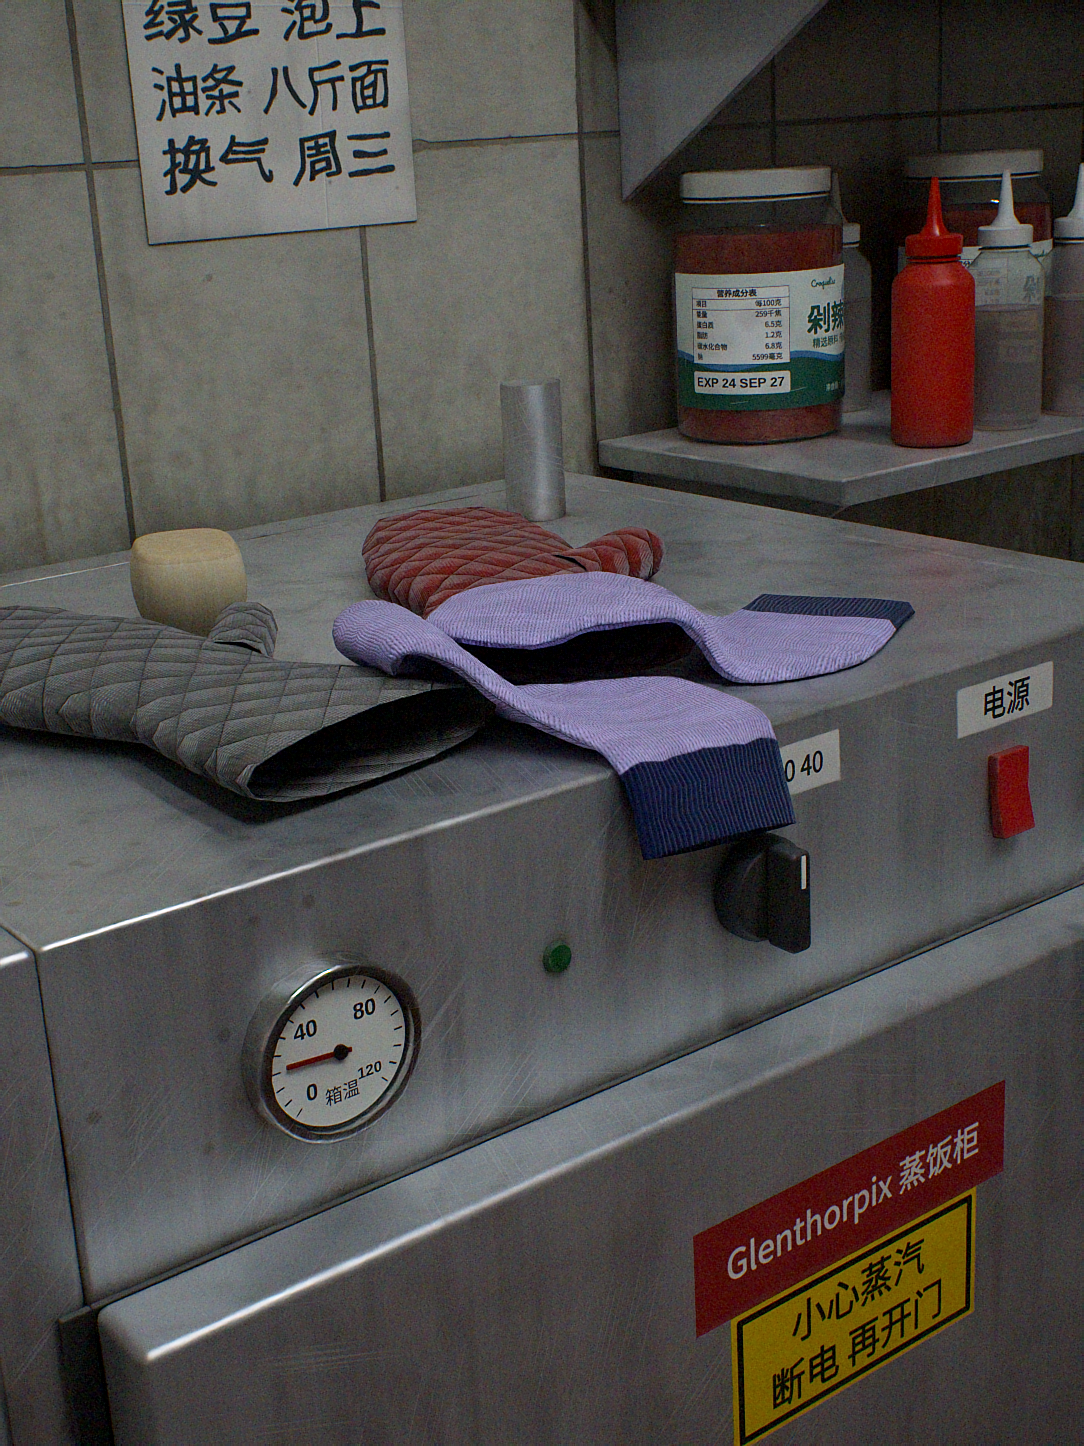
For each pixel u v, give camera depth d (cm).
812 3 127.3
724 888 82.2
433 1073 75.3
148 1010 66.8
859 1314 88.1
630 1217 77.4
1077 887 98.1
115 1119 66.9
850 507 169.9
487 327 142.0
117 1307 67.1
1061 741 96.0
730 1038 84.1
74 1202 66.7
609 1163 76.0
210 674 82.6
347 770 79.0
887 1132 86.6
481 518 112.4
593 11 141.9
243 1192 70.9
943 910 93.0
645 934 80.9
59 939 64.3
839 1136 84.6
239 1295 67.4
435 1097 75.6
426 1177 74.3
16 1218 65.3
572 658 93.6
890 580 106.0
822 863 86.9
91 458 125.1
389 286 136.1
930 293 135.6
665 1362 80.6
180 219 125.1
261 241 129.3
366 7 130.2
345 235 133.1
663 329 152.4
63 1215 66.4
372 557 106.5
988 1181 92.3
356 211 133.0
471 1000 75.7
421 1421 72.7
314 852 70.7
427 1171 74.7
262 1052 68.5
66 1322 66.9
